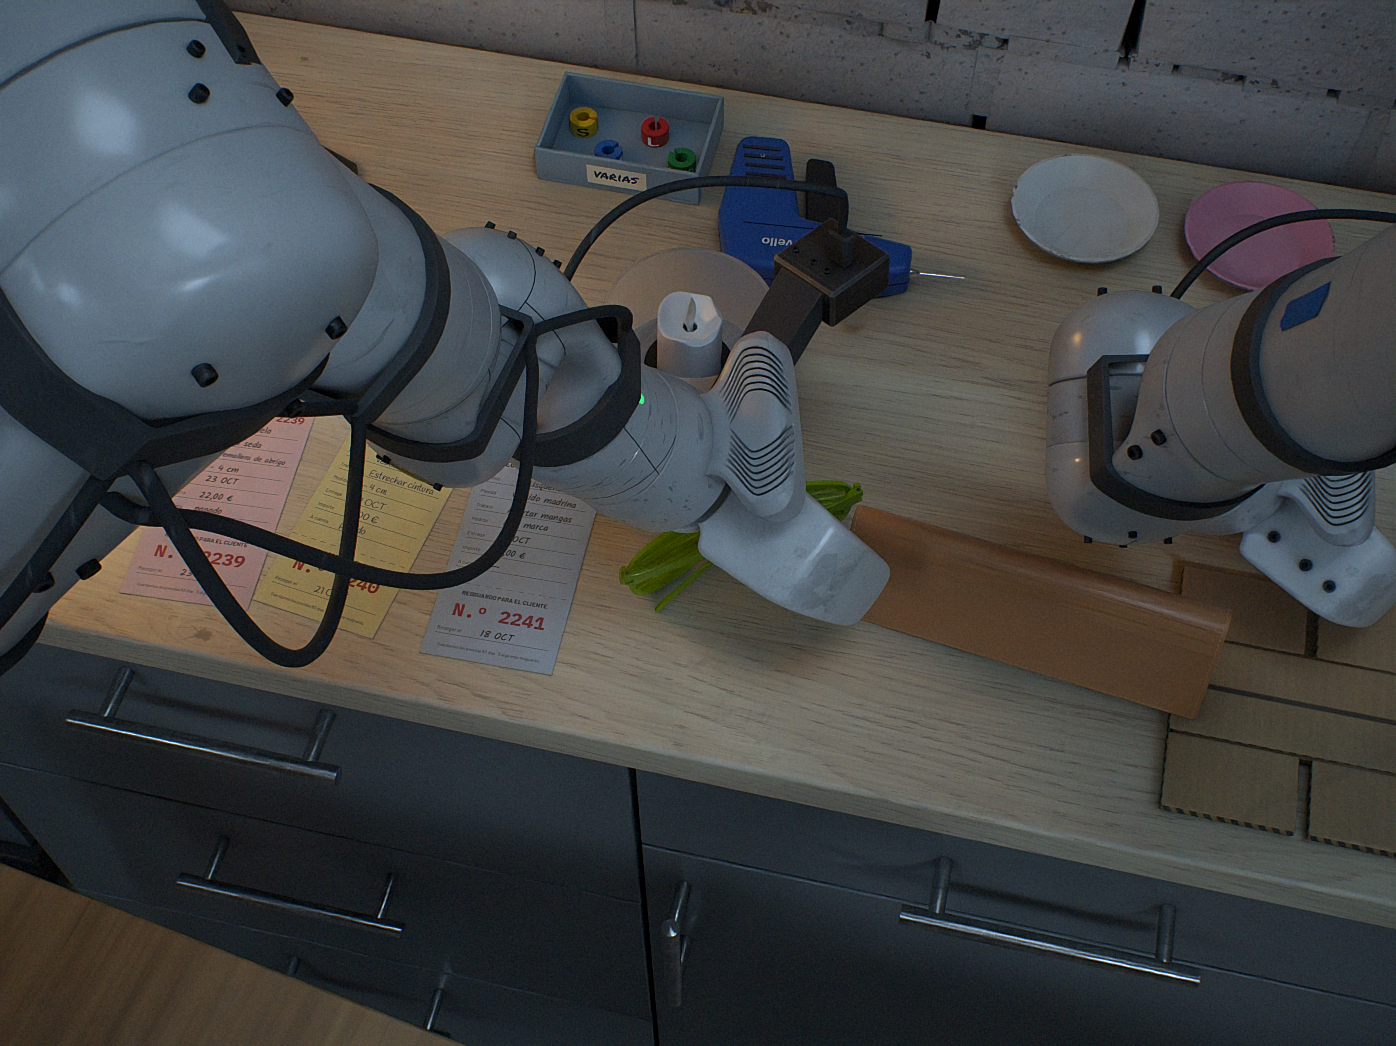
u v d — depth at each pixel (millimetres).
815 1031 1333
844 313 869
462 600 989
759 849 1068
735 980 1278
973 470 1037
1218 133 1164
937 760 934
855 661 967
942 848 1006
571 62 1247
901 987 1210
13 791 1299
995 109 1191
